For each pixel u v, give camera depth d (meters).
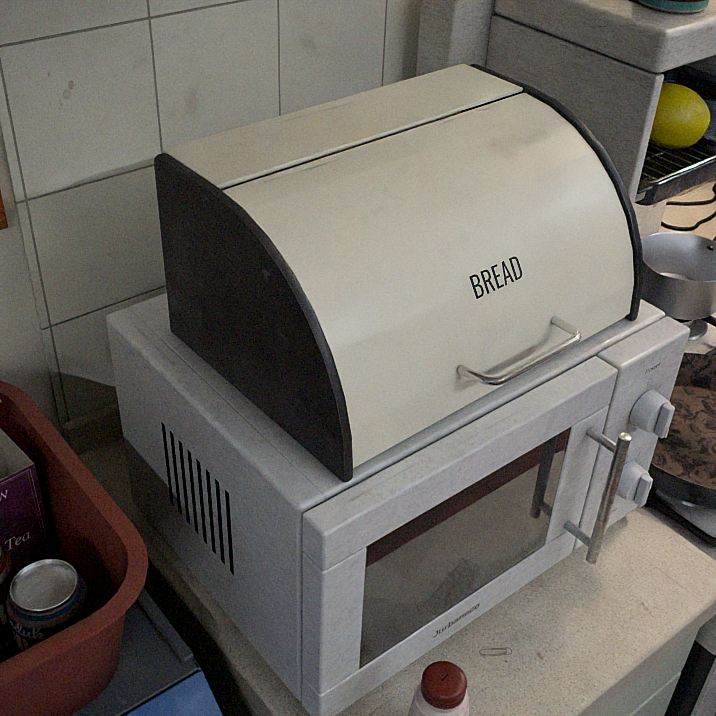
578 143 0.899
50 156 0.950
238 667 0.927
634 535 1.083
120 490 1.111
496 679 0.925
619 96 1.020
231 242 0.745
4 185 0.942
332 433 0.733
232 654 0.937
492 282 0.804
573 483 0.949
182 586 1.002
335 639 0.799
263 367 0.782
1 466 0.954
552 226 0.849
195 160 0.785
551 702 0.907
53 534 0.961
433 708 0.794
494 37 1.130
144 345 0.887
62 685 0.784
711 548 1.127
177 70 0.993
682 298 1.409
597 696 0.916
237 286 0.765
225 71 1.030
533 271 0.832
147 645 0.889
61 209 0.987
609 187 0.895
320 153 0.807
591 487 0.984
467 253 0.794
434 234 0.783
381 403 0.747
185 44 0.983
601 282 0.890
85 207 1.004
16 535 0.912
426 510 0.789
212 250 0.775
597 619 0.987
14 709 0.761
